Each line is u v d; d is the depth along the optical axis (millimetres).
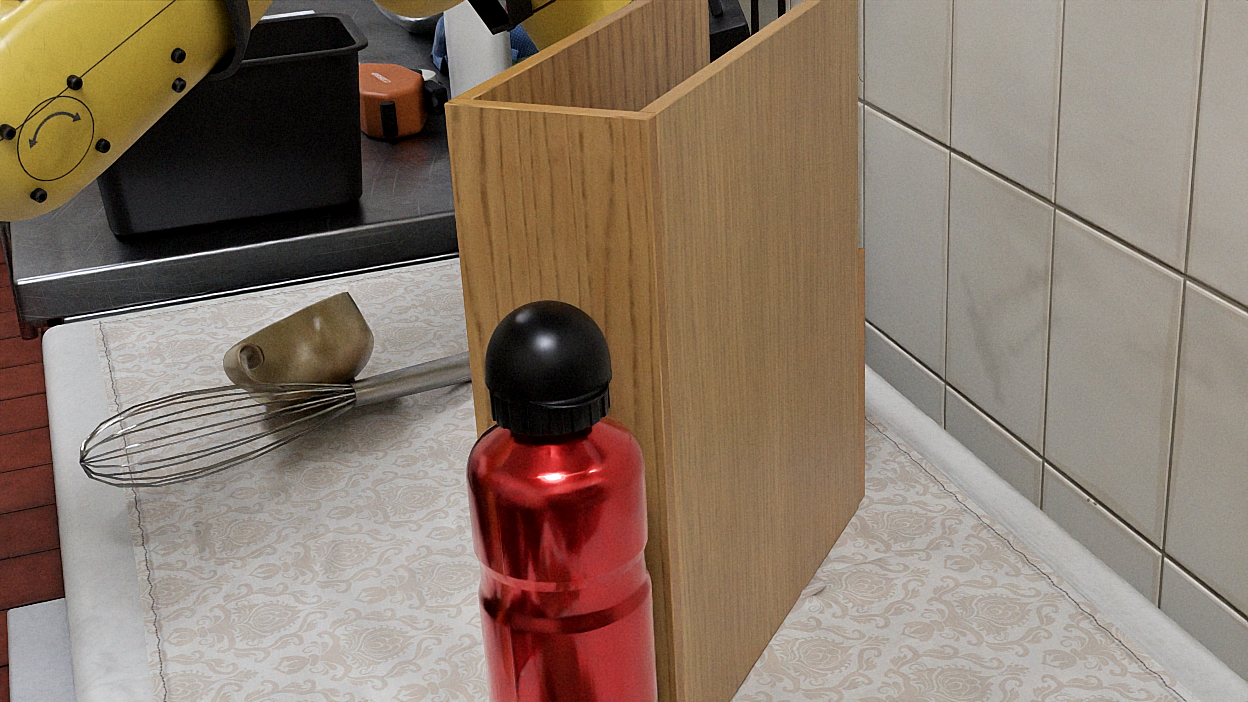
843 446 1003
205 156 1527
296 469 1137
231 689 910
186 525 1076
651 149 702
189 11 713
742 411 839
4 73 659
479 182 741
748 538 870
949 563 986
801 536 950
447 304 1387
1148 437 1185
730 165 785
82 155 698
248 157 1539
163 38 707
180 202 1538
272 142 1539
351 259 1553
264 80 1513
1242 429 1083
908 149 1449
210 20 725
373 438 1173
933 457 1107
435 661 924
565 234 733
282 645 946
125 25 690
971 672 888
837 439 990
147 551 1049
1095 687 871
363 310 1385
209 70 748
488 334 771
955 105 1358
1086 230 1212
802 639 924
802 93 862
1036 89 1241
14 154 671
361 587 997
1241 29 1015
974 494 1060
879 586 968
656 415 750
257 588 1002
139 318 1396
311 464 1142
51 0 670
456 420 1191
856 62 936
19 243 1551
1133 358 1185
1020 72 1257
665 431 753
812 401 938
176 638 958
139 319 1394
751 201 815
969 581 968
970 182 1358
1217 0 1031
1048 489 1328
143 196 1526
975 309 1387
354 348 1183
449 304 1387
